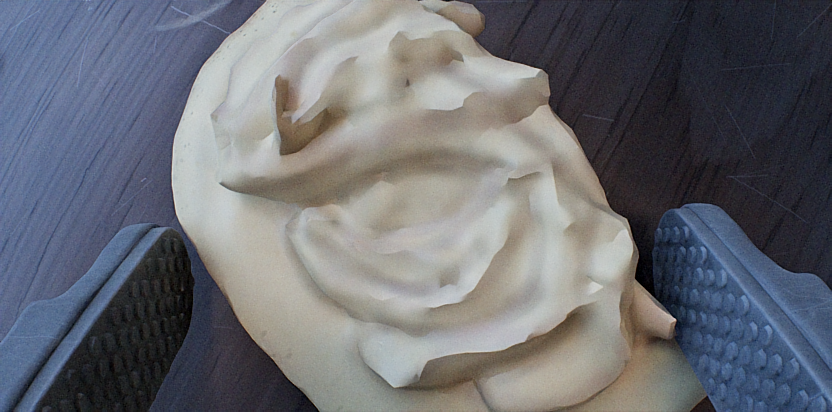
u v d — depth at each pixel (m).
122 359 0.095
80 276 0.151
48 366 0.076
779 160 0.158
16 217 0.153
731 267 0.096
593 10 0.162
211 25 0.161
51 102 0.157
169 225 0.153
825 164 0.158
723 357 0.097
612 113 0.159
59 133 0.156
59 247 0.152
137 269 0.104
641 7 0.163
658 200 0.156
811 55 0.162
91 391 0.083
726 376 0.094
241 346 0.149
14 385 0.070
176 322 0.119
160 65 0.159
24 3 0.161
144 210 0.154
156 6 0.161
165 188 0.154
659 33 0.162
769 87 0.160
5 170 0.154
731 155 0.158
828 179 0.157
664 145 0.158
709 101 0.160
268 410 0.147
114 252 0.107
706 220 0.112
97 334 0.087
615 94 0.159
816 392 0.068
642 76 0.160
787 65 0.162
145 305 0.106
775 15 0.164
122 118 0.157
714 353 0.100
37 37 0.160
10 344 0.079
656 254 0.127
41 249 0.152
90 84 0.158
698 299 0.107
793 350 0.075
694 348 0.109
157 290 0.110
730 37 0.162
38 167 0.155
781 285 0.088
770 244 0.154
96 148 0.156
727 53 0.162
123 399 0.094
